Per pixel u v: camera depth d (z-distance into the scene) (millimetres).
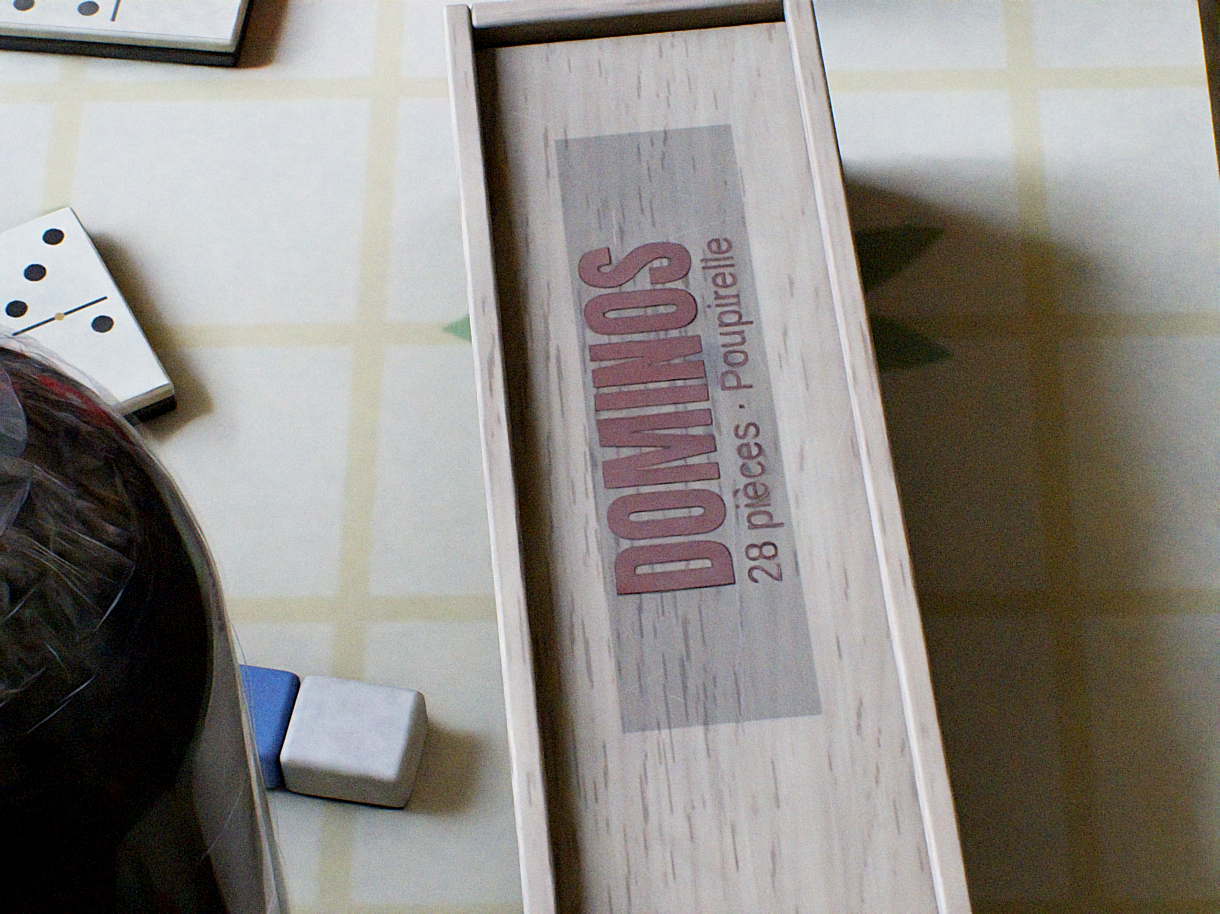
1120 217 651
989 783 579
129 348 630
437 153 666
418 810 580
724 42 618
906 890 516
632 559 553
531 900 512
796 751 531
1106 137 662
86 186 664
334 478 621
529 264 590
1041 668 592
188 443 627
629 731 534
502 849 575
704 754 531
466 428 627
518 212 597
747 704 536
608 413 570
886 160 661
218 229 656
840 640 543
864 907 515
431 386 633
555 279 588
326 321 642
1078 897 566
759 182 599
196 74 680
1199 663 592
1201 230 648
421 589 606
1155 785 578
